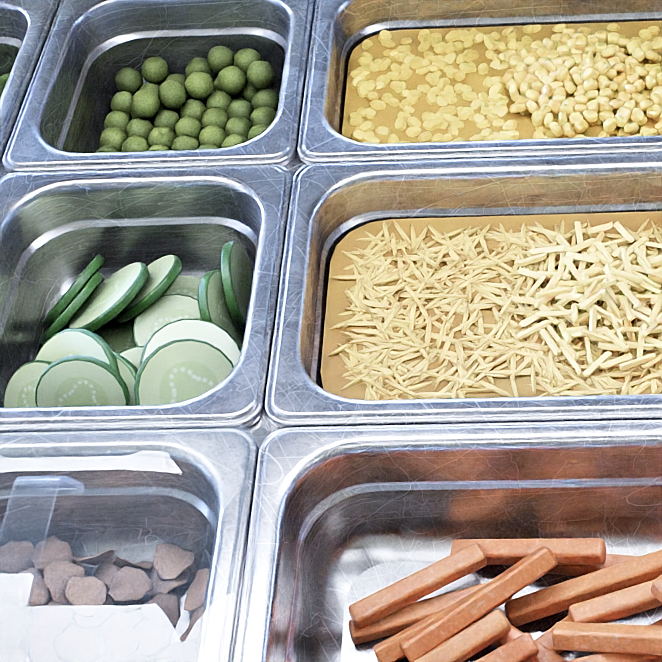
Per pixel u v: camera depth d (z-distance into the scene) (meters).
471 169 0.602
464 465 0.500
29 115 0.648
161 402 0.546
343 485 0.506
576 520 0.522
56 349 0.560
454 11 0.724
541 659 0.473
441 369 0.549
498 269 0.589
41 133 0.647
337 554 0.523
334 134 0.625
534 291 0.573
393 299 0.578
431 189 0.609
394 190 0.610
